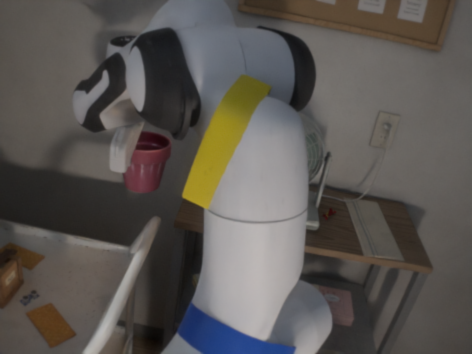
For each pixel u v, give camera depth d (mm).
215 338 449
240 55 454
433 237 1584
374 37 1294
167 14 525
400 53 1307
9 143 1573
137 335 1947
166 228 1673
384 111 1393
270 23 1306
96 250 1226
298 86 492
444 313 1740
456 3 1224
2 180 1649
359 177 1505
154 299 1843
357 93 1376
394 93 1364
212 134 413
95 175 1599
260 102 424
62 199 1660
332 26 1276
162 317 1886
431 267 1198
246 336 450
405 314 1284
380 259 1199
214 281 461
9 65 1438
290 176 422
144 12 1324
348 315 1468
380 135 1423
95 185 1618
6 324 944
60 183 1629
